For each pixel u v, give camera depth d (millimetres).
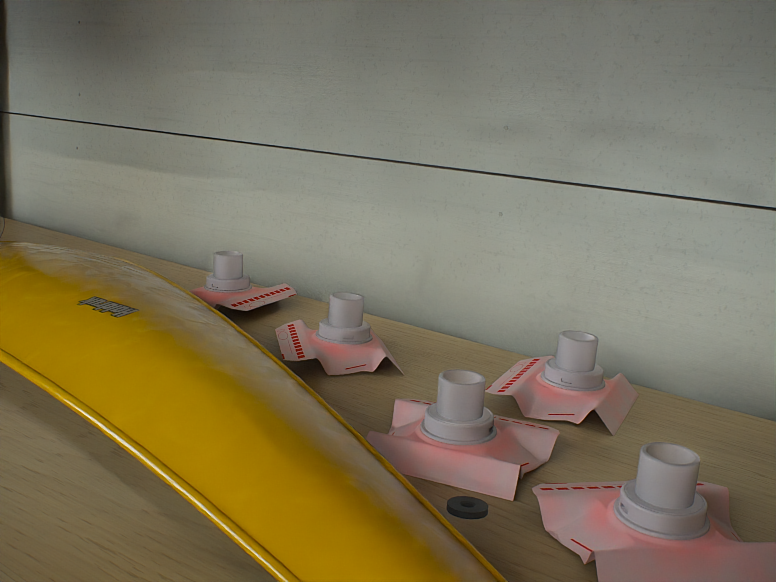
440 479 449
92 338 474
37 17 1072
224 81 879
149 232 990
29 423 491
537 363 611
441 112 722
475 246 719
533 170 676
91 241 1019
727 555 372
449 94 715
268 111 847
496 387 564
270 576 355
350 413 535
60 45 1049
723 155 586
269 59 836
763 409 592
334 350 617
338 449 389
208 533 385
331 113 797
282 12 818
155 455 388
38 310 518
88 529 382
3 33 1125
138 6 948
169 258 973
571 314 672
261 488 357
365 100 770
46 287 549
